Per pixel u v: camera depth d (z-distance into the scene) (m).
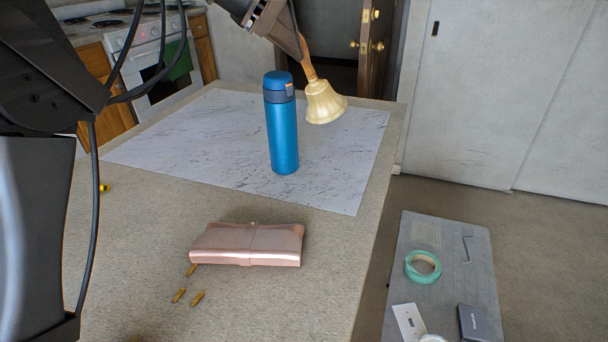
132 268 0.512
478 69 1.729
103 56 1.934
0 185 0.205
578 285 1.520
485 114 1.851
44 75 0.212
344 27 3.996
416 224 1.162
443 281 0.965
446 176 2.161
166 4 2.616
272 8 0.419
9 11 0.186
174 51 2.327
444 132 1.990
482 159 2.012
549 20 1.514
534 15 1.521
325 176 0.715
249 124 0.922
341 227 0.587
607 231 1.807
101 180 0.704
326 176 0.715
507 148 1.922
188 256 0.532
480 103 1.825
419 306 0.899
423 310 0.889
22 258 0.221
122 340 0.419
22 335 0.227
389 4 2.021
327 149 0.809
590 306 1.432
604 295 1.477
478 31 1.630
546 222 1.866
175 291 0.478
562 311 1.412
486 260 1.029
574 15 1.474
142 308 0.456
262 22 0.424
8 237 0.215
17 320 0.223
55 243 0.241
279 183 0.694
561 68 1.607
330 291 0.478
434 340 0.741
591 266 1.610
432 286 0.952
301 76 3.945
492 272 0.993
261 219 0.604
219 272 0.506
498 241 1.746
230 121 0.938
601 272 1.581
